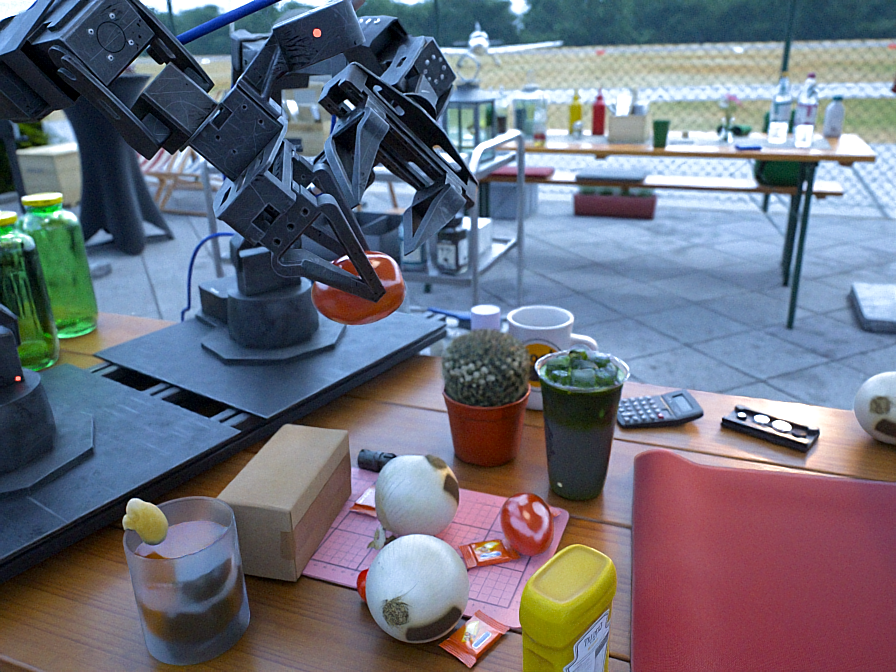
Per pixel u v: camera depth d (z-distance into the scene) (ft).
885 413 2.807
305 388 3.185
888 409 2.801
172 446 2.749
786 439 2.924
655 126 10.700
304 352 3.490
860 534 2.374
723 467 2.751
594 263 14.270
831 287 12.561
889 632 1.985
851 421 3.101
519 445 2.900
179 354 3.577
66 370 3.433
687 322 11.207
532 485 2.718
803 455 2.862
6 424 2.517
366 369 3.595
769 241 15.446
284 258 1.435
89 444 2.720
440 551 1.983
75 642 2.054
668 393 3.286
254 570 2.258
